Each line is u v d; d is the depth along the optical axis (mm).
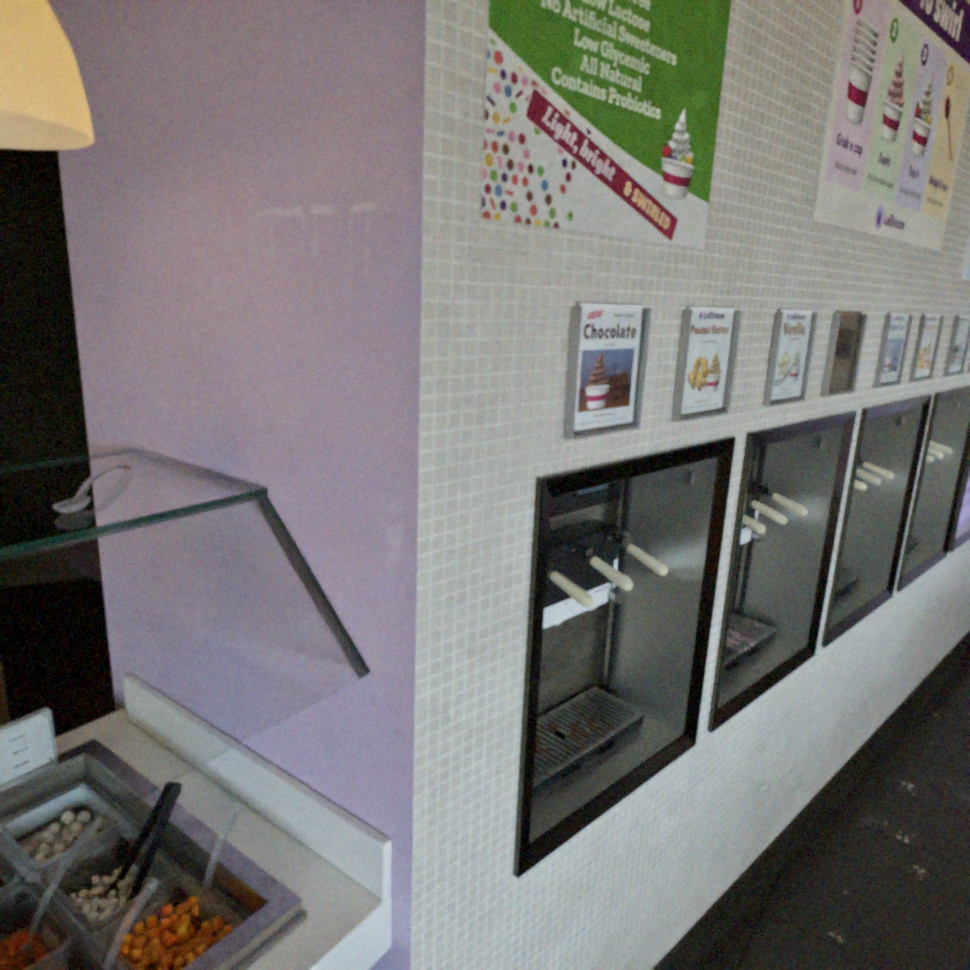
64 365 3049
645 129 1082
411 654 991
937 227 2082
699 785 1750
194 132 1067
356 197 899
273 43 937
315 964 996
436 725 1045
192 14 1022
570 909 1436
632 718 1620
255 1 942
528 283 985
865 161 1647
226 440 1162
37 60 727
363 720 1081
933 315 2220
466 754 1107
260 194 1005
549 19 907
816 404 1755
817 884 2277
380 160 865
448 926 1167
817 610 2053
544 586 1147
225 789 1328
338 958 1031
